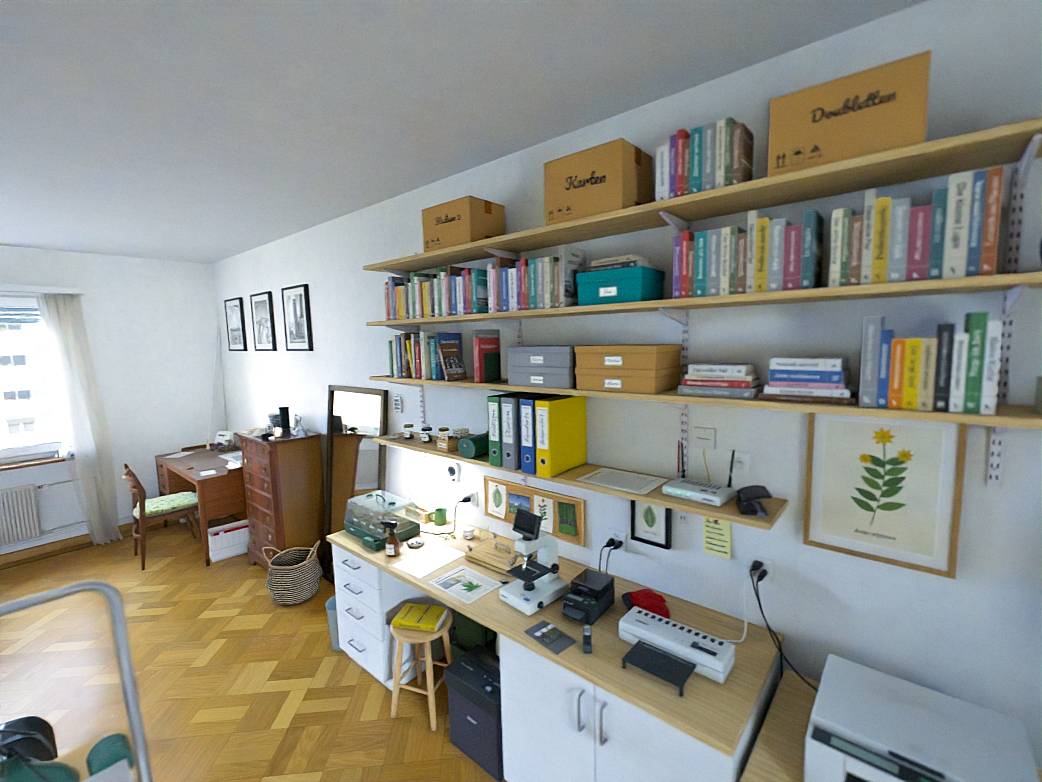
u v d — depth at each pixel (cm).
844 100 118.8
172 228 349.8
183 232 362.9
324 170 239.6
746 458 167.5
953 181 108.4
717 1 124.4
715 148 141.8
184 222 333.7
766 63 152.0
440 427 279.9
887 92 113.4
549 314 189.4
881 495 142.0
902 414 116.9
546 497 229.9
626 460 200.2
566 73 156.7
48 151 208.5
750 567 168.9
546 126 195.7
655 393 161.3
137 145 204.5
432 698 219.3
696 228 171.6
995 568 128.8
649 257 184.4
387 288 258.1
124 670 108.7
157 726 225.6
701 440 176.2
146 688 250.9
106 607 330.1
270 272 412.7
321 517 374.5
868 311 141.3
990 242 105.5
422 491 298.2
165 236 374.7
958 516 130.4
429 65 150.3
